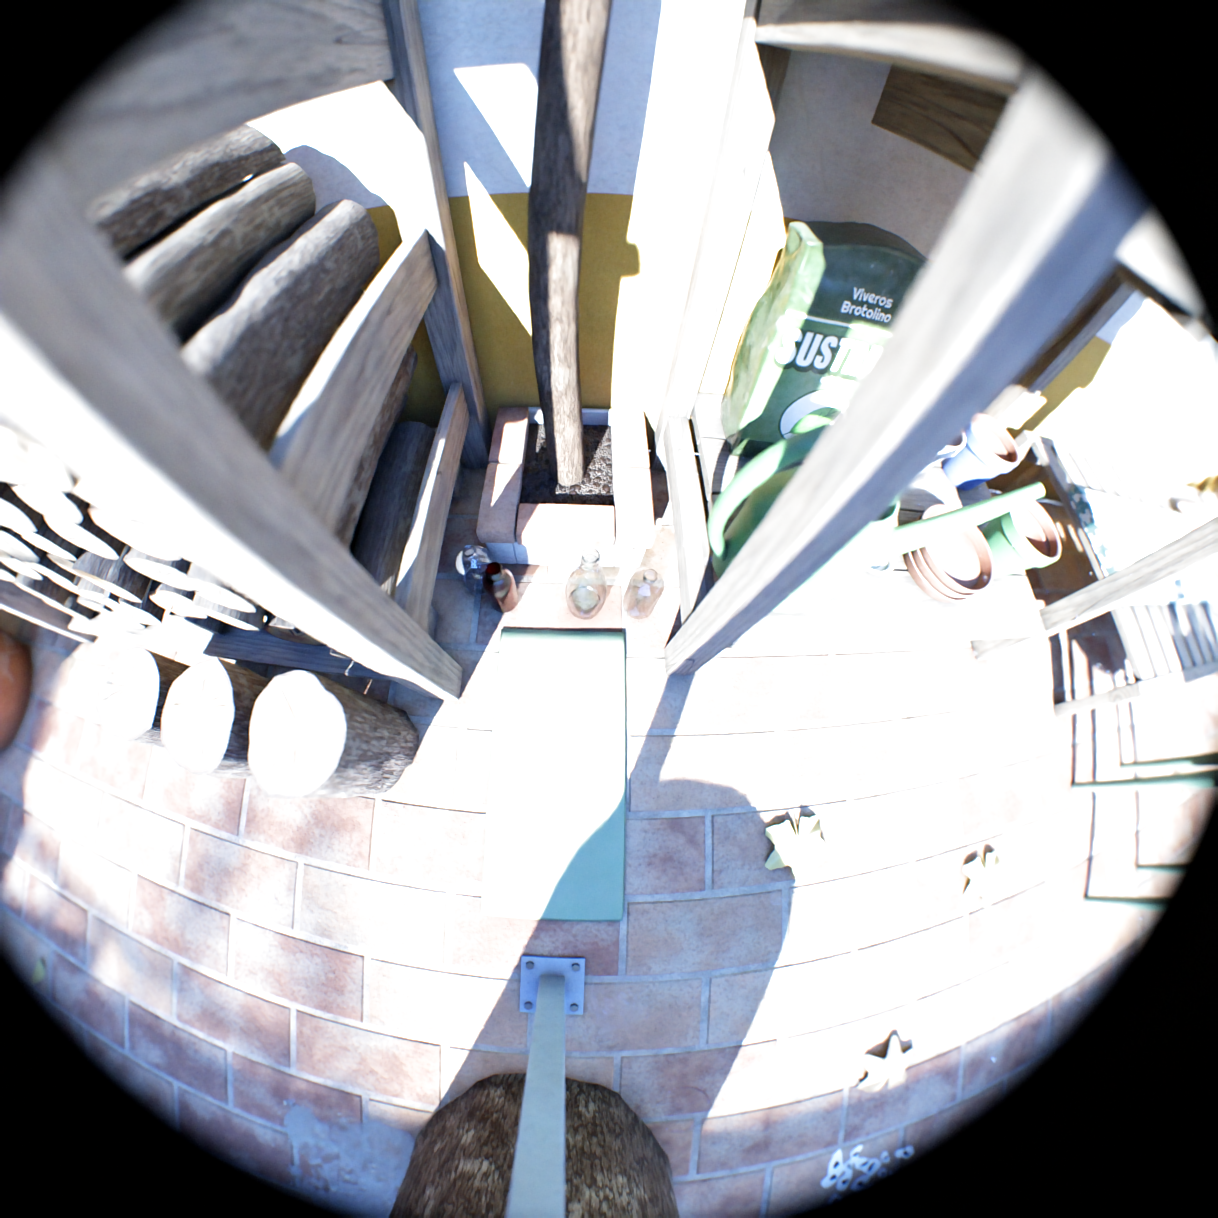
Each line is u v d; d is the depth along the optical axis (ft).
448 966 1.627
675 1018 1.491
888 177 1.204
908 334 0.527
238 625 1.744
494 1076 1.322
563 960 1.643
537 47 0.956
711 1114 1.197
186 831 1.819
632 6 0.808
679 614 2.527
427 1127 1.124
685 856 1.904
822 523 0.872
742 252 1.697
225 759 1.335
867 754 2.103
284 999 1.435
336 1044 1.347
